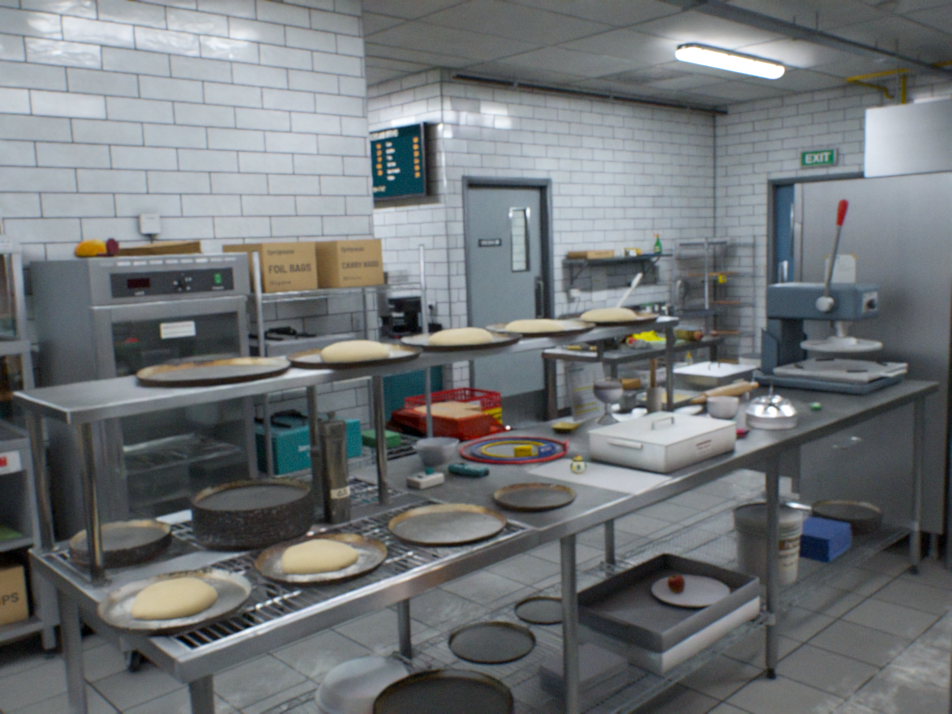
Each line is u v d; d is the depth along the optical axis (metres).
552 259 7.452
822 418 3.283
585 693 2.528
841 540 3.626
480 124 6.777
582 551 4.515
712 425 2.817
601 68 6.769
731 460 2.749
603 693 2.578
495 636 2.993
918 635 3.450
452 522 2.215
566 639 2.338
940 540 4.479
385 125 7.008
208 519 2.071
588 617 2.866
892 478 4.275
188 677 1.534
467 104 6.670
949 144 6.424
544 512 2.277
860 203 4.229
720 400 3.364
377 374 2.339
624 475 2.591
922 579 3.994
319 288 4.073
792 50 6.355
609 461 2.750
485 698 2.388
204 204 4.070
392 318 6.626
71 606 2.141
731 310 9.124
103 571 1.884
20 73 3.498
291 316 4.433
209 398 2.012
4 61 3.456
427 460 2.796
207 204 4.080
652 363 3.505
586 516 2.268
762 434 3.061
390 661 2.730
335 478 2.228
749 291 8.947
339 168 4.564
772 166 8.605
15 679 3.368
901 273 4.129
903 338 4.158
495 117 6.881
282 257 3.834
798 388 3.919
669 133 8.484
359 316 4.721
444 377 6.849
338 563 1.912
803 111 8.313
